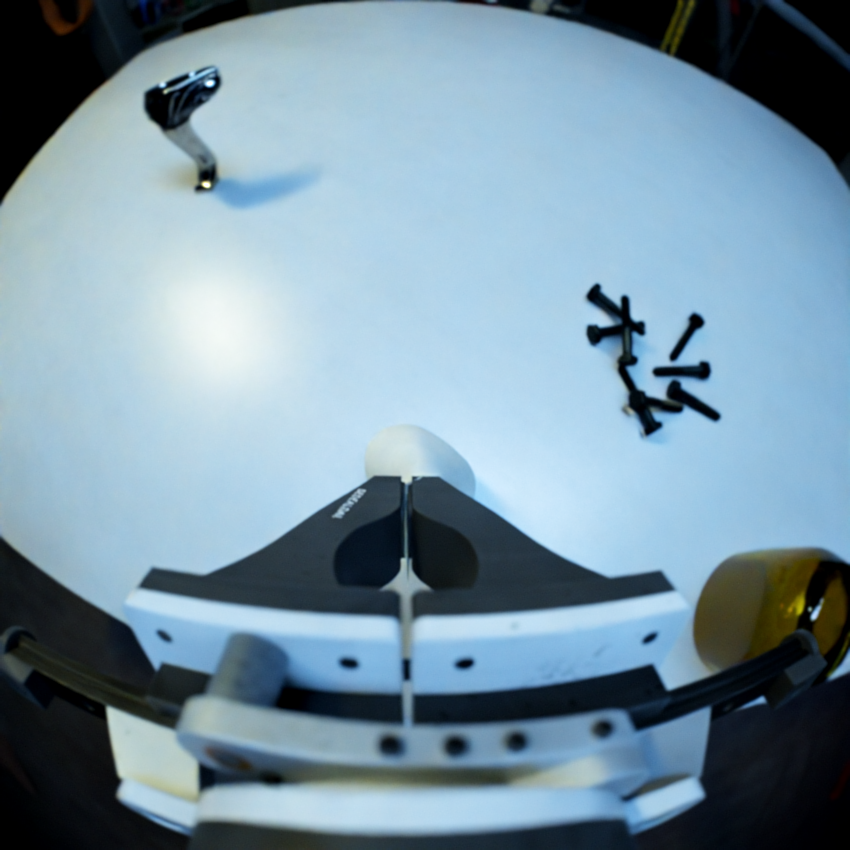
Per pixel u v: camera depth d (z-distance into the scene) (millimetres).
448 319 222
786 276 248
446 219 242
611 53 350
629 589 54
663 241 245
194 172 261
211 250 236
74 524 186
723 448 206
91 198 263
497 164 259
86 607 833
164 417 205
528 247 237
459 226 240
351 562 90
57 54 1418
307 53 323
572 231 242
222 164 262
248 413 207
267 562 74
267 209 245
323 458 201
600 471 202
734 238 253
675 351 215
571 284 231
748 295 238
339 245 235
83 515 188
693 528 194
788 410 214
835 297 249
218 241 238
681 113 310
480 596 55
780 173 300
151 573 52
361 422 206
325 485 198
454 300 225
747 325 230
